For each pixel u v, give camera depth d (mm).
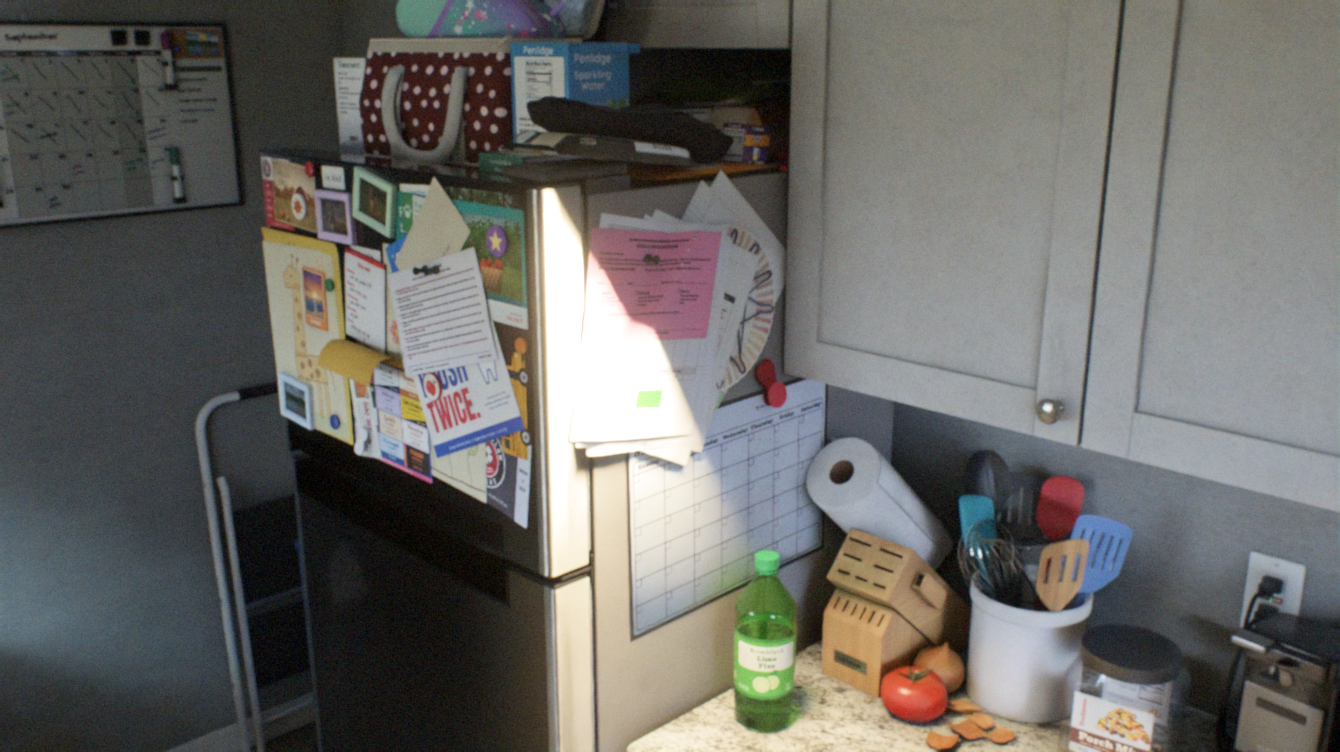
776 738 1624
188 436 2911
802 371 1673
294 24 2898
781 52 2001
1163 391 1311
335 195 1641
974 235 1443
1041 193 1370
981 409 1474
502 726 1618
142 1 2641
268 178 1794
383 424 1685
